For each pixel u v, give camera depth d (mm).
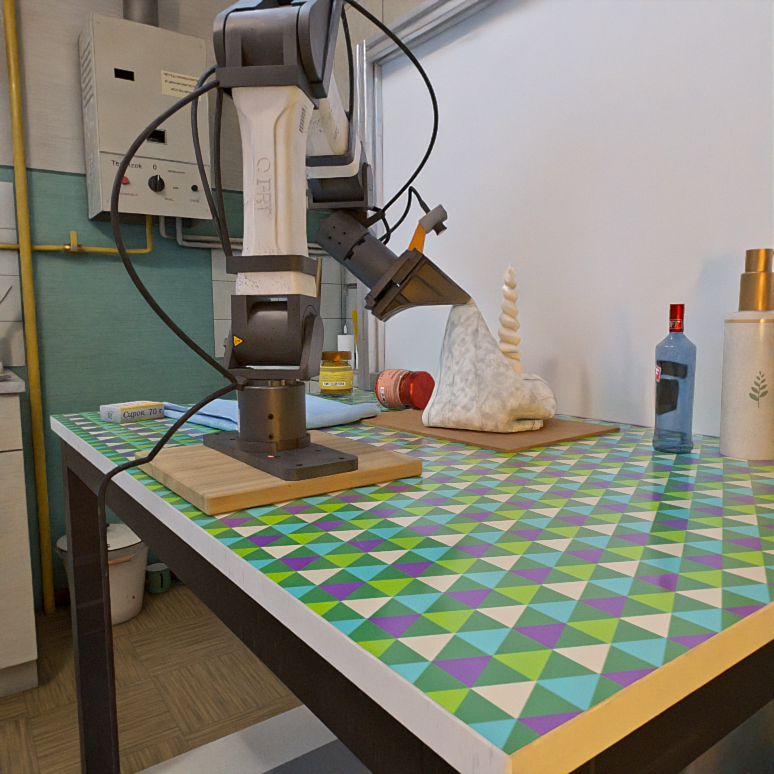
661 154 784
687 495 509
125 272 2298
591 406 892
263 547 401
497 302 1025
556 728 224
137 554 2127
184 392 2453
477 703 237
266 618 386
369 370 1268
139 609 2190
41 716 1625
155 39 2074
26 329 2095
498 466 614
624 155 825
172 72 2112
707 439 739
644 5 788
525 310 978
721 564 367
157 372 2390
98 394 2280
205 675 1806
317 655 335
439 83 1101
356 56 1227
